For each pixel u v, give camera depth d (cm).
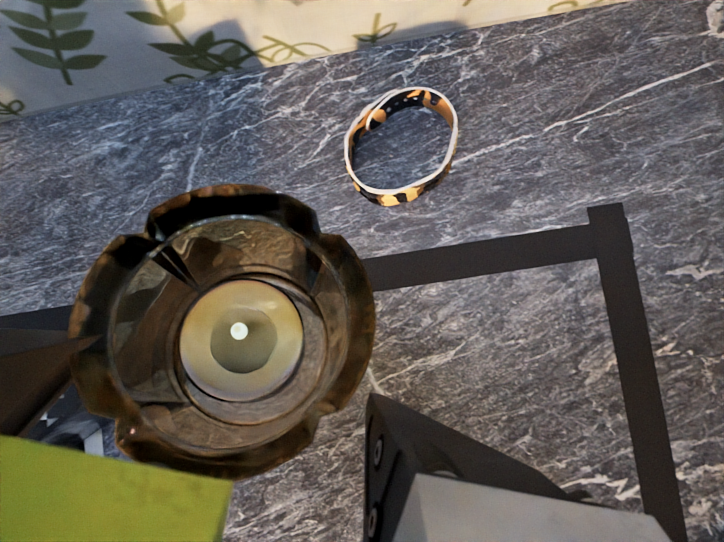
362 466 25.6
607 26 26.7
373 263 26.6
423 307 26.1
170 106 28.7
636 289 25.1
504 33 27.2
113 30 22.9
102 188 28.6
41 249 28.6
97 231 28.4
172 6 21.9
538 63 26.8
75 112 29.3
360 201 27.0
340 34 26.1
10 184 29.2
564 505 7.4
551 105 26.5
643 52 26.3
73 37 22.9
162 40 24.3
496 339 25.6
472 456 9.4
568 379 25.0
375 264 26.6
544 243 25.8
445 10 25.3
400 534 7.4
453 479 7.8
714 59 25.9
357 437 25.7
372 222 26.8
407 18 25.6
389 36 27.0
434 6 24.8
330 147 27.5
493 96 26.9
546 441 24.8
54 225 28.7
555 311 25.4
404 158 27.0
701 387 24.3
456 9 25.4
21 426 10.2
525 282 25.7
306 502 25.7
